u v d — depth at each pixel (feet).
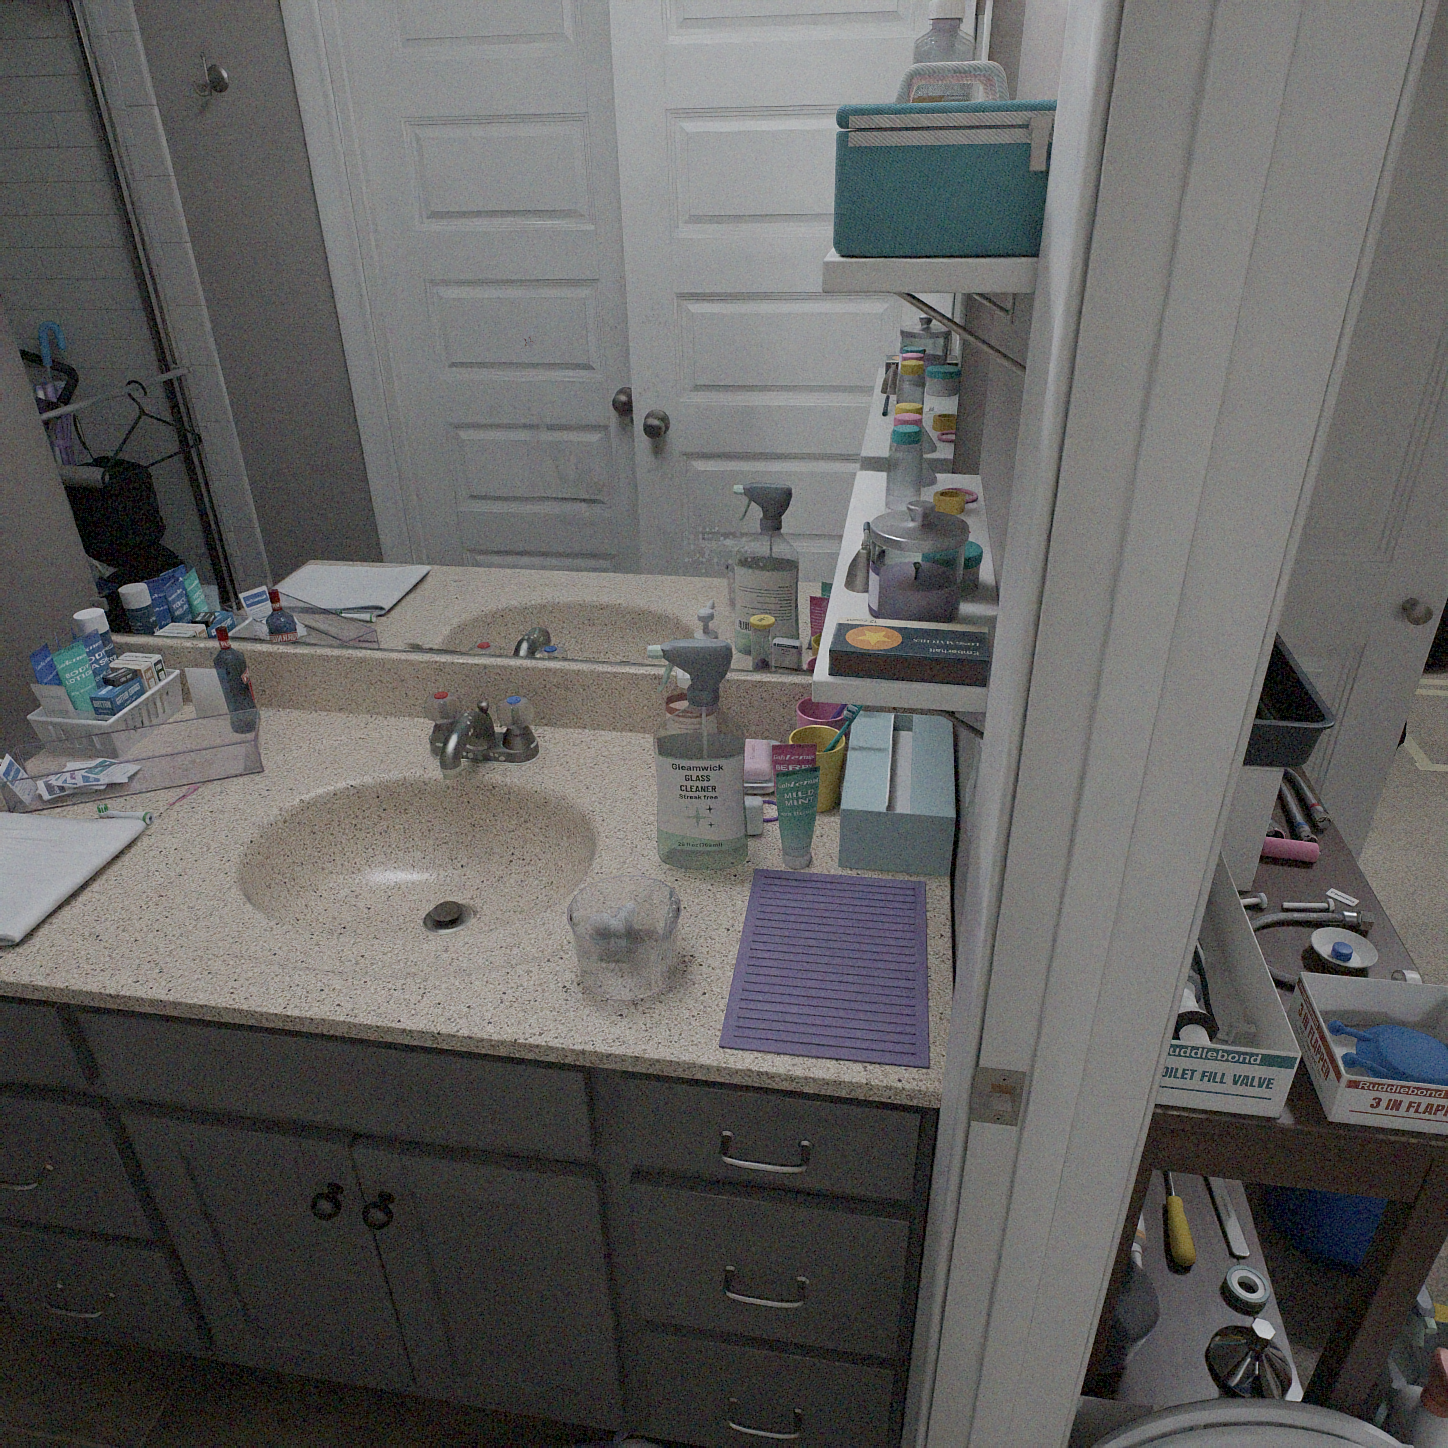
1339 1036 3.335
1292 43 1.503
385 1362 4.431
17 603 5.180
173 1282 4.413
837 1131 3.290
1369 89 1.542
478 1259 4.000
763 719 4.702
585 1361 4.166
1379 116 1.555
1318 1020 3.173
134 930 3.738
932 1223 3.230
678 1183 3.588
